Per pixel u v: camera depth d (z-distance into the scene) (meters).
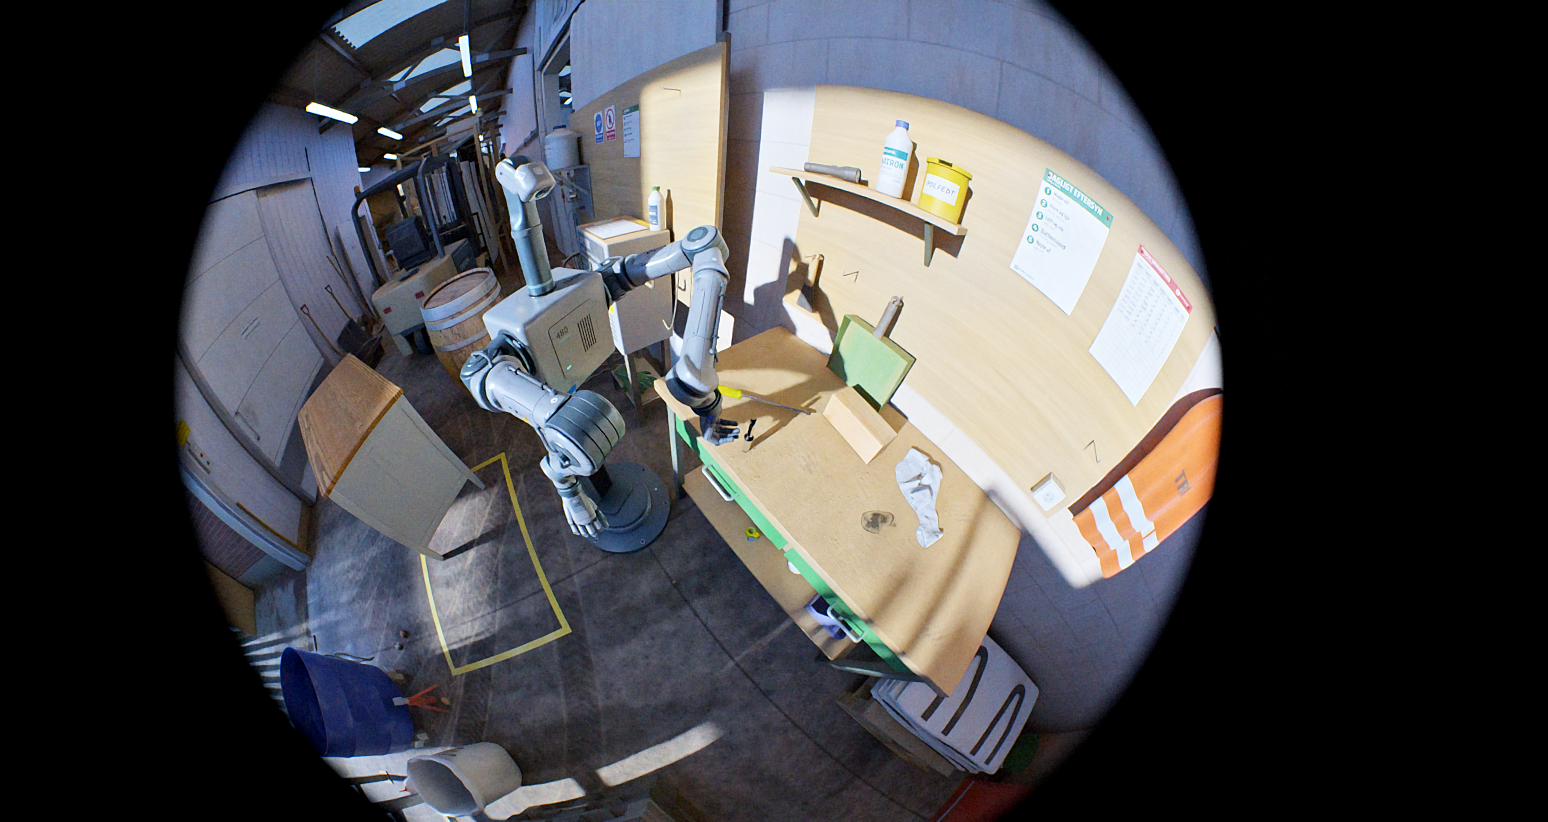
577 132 1.505
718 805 0.372
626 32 0.762
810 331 1.054
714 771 0.535
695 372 0.474
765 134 0.759
